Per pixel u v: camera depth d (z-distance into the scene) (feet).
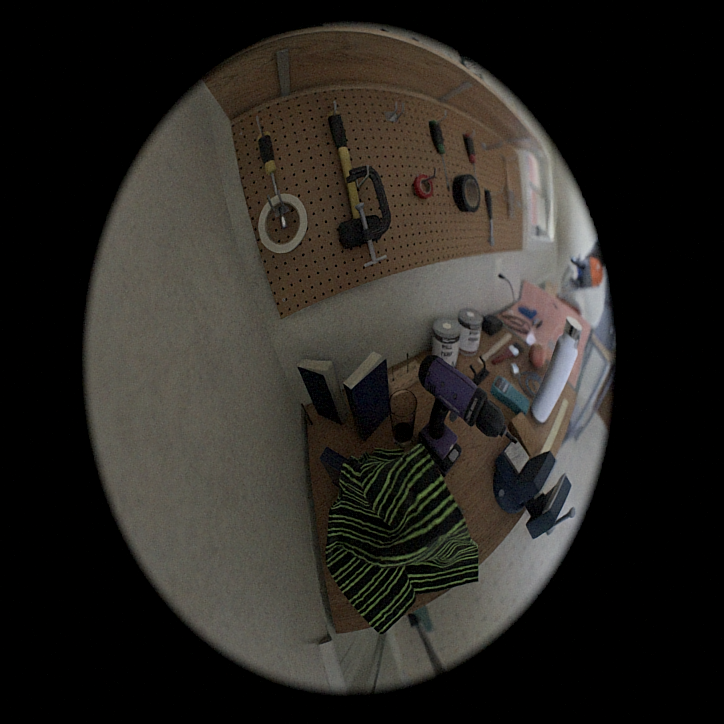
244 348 1.002
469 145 0.863
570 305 1.670
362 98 0.675
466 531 0.429
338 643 0.394
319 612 0.522
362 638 0.612
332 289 1.459
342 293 1.573
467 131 0.825
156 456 0.217
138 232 0.171
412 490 0.625
